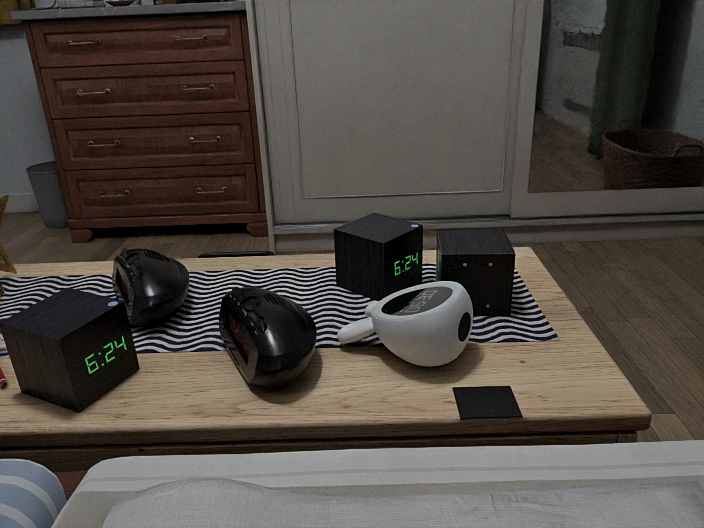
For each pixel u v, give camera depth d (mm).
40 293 873
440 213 2184
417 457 398
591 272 1958
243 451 595
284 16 1917
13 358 625
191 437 589
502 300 748
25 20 2072
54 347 581
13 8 2371
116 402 624
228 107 2185
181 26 2075
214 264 948
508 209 2176
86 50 2115
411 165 2112
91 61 2123
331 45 1952
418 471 386
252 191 2314
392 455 401
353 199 2164
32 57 2121
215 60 2142
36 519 386
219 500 316
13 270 915
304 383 642
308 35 1940
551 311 765
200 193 2281
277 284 869
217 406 611
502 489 352
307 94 2015
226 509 311
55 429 589
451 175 2126
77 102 2188
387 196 2159
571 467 386
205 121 2206
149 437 589
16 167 2723
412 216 2189
